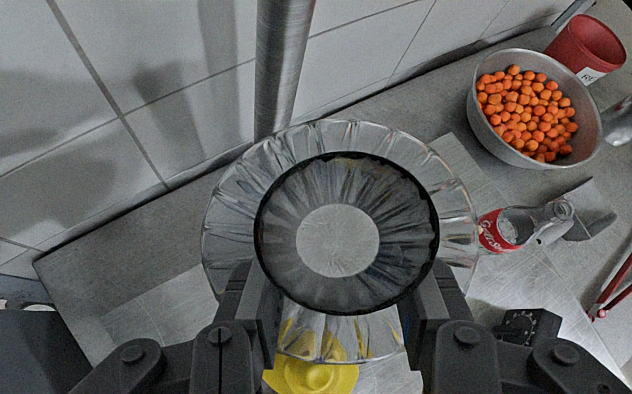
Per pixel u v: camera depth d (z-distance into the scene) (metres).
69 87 0.264
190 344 0.087
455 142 0.495
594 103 0.540
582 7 1.559
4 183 0.321
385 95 0.589
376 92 0.608
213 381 0.072
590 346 0.458
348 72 0.488
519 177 0.586
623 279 0.572
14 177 0.322
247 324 0.089
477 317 0.450
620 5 0.586
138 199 0.514
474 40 0.599
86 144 0.341
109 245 0.499
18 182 0.332
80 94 0.278
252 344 0.085
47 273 0.483
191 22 0.270
